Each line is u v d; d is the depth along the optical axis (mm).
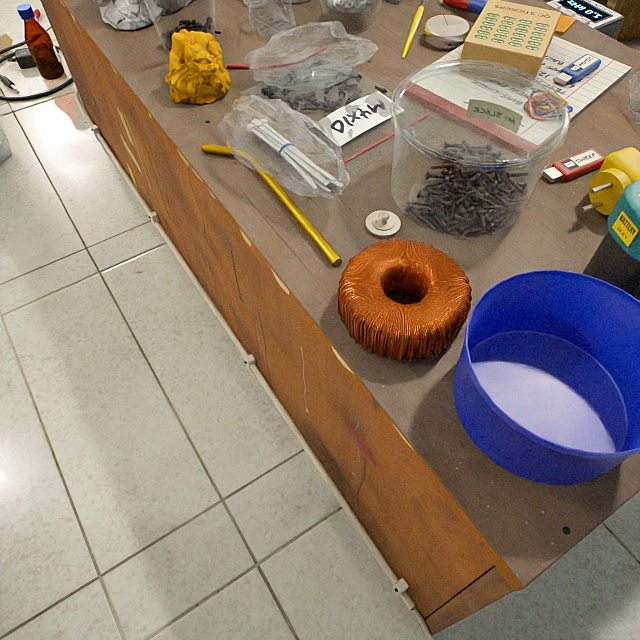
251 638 572
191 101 543
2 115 1115
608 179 429
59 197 969
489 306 344
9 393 742
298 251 432
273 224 450
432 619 514
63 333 799
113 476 674
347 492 582
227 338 791
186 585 602
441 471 328
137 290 845
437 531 379
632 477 325
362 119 520
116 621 584
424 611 529
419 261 379
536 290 350
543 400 353
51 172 1009
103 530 637
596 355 368
